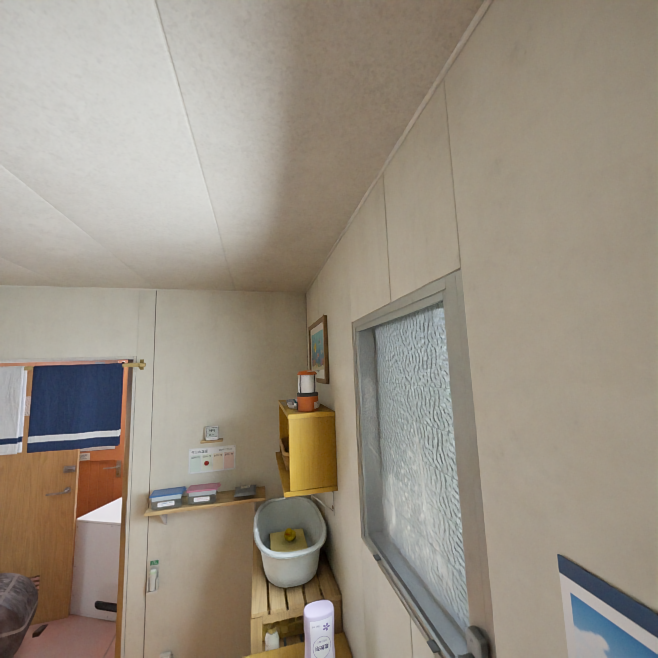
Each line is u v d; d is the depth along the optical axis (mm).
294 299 2039
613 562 285
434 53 502
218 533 1760
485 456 445
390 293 762
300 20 447
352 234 1055
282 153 722
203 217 1009
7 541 2302
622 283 277
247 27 454
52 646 2119
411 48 492
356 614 1038
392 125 650
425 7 436
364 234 937
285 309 2016
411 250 653
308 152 722
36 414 1589
